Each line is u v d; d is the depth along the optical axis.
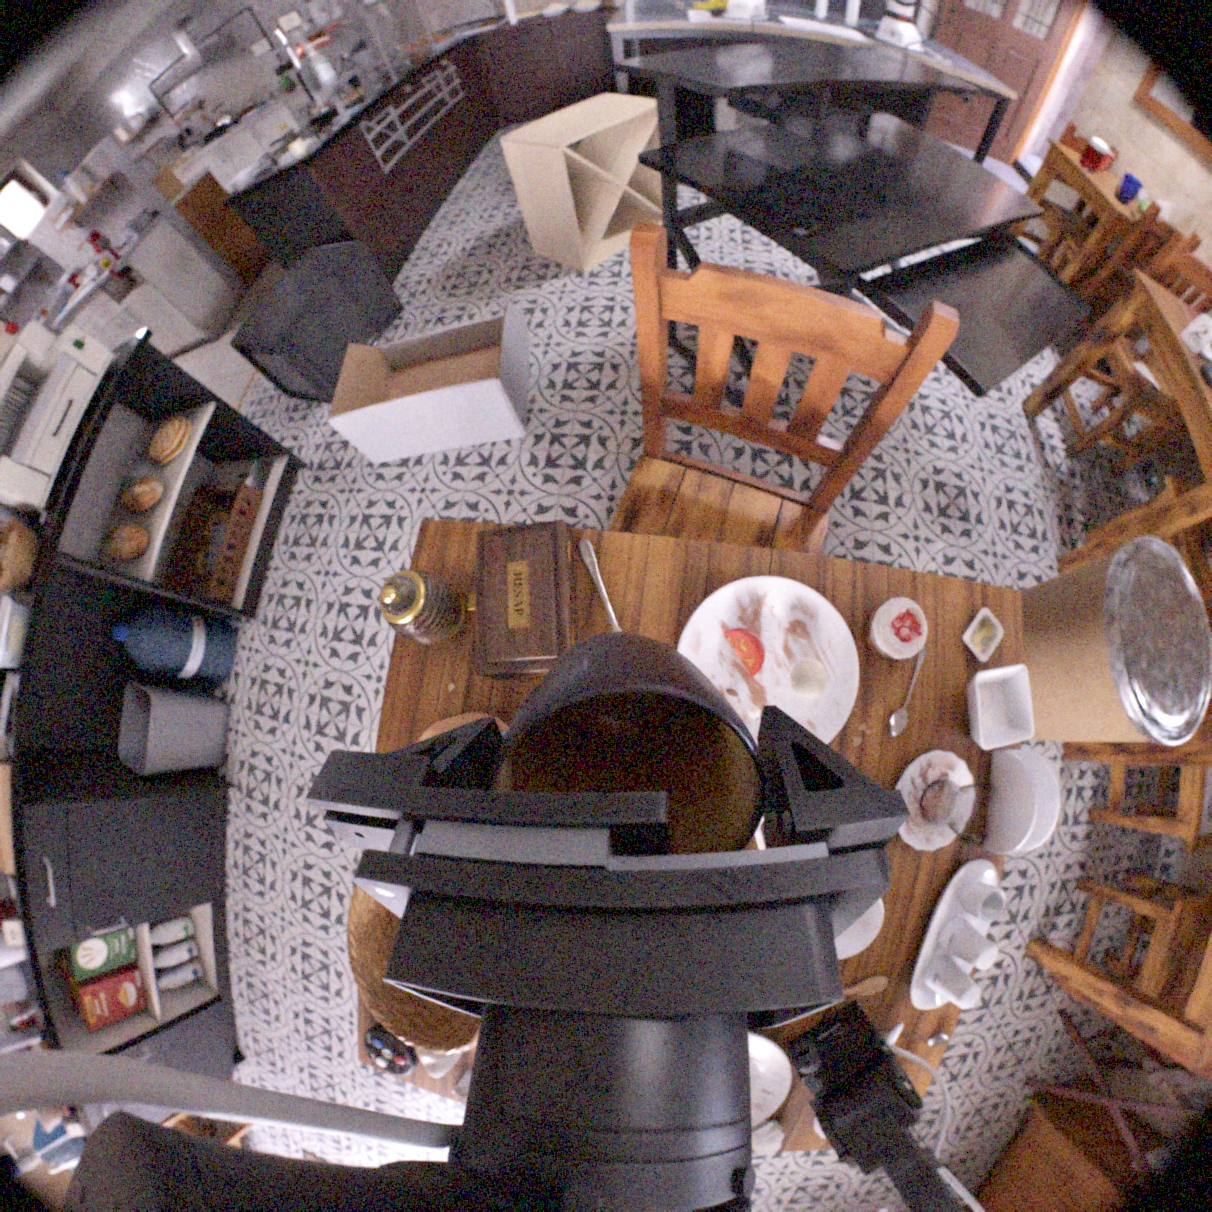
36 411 0.531
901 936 0.365
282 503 1.531
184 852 1.061
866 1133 0.182
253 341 1.260
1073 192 0.867
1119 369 0.753
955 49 0.808
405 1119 0.050
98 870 0.727
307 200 1.156
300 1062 1.083
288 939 1.202
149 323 1.707
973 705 0.387
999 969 0.832
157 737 1.061
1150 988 0.372
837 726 0.411
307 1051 1.093
